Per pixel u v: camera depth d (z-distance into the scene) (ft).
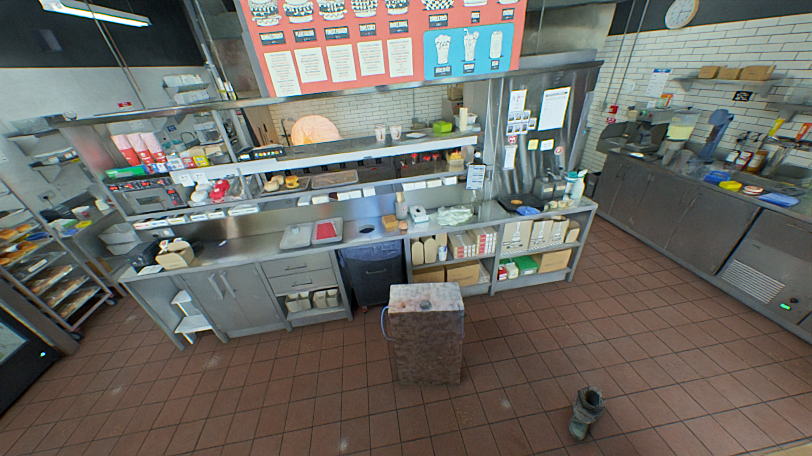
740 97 8.701
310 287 7.641
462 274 8.390
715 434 5.387
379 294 8.395
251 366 7.569
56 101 11.182
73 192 11.291
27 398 7.368
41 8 11.159
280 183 7.781
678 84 10.333
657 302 8.143
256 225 7.688
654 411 5.807
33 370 7.635
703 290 8.363
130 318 9.580
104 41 13.802
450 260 7.915
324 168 13.622
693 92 9.909
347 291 8.421
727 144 9.200
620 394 6.144
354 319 8.640
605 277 9.183
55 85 11.237
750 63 8.380
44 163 10.146
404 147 7.144
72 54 12.116
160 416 6.648
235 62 10.126
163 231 7.354
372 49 5.933
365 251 7.337
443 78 6.390
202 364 7.763
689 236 8.763
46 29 10.917
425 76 6.361
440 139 7.151
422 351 5.963
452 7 5.746
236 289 7.295
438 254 8.185
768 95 8.114
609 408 5.929
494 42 6.198
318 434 6.014
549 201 7.926
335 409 6.420
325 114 14.757
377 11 5.601
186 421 6.496
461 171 7.724
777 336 6.940
